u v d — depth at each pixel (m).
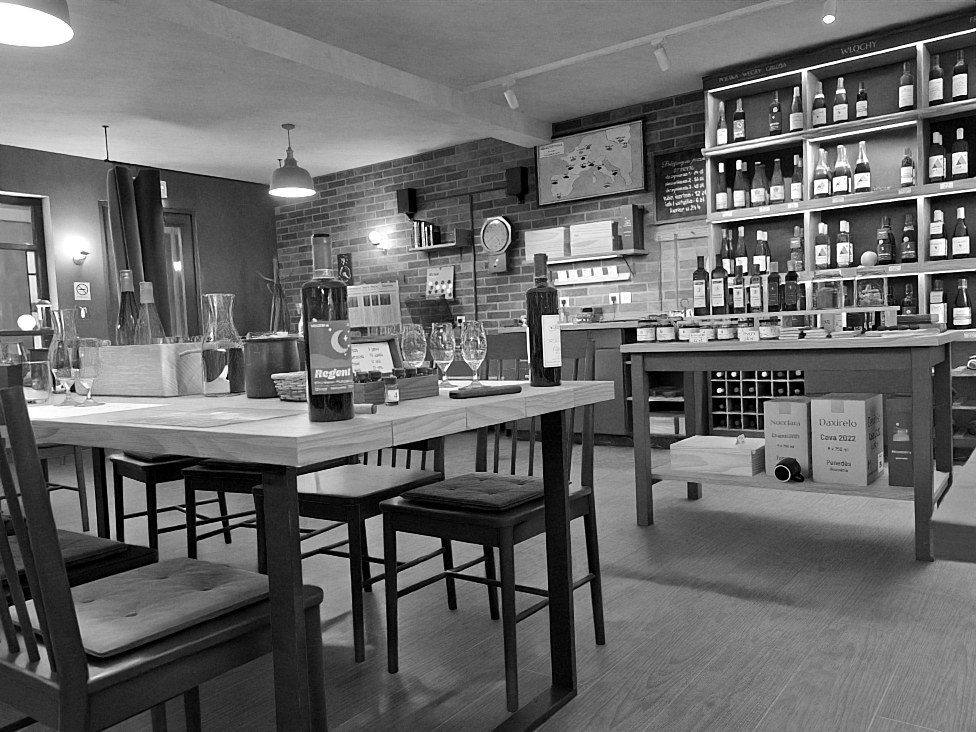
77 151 6.706
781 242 5.420
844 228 4.944
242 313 8.203
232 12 3.960
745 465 3.312
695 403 3.863
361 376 1.497
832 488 3.013
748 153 5.460
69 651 1.025
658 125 5.893
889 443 3.010
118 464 3.132
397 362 1.710
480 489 2.023
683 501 3.857
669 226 5.894
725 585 2.624
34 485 0.992
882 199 4.730
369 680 2.029
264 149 6.884
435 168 7.184
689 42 4.724
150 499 2.871
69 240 6.795
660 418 5.458
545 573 2.832
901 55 4.813
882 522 3.326
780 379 5.125
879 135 5.024
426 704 1.885
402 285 7.530
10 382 0.983
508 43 4.591
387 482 2.311
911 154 4.790
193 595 1.291
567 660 1.876
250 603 1.297
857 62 4.897
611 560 2.951
